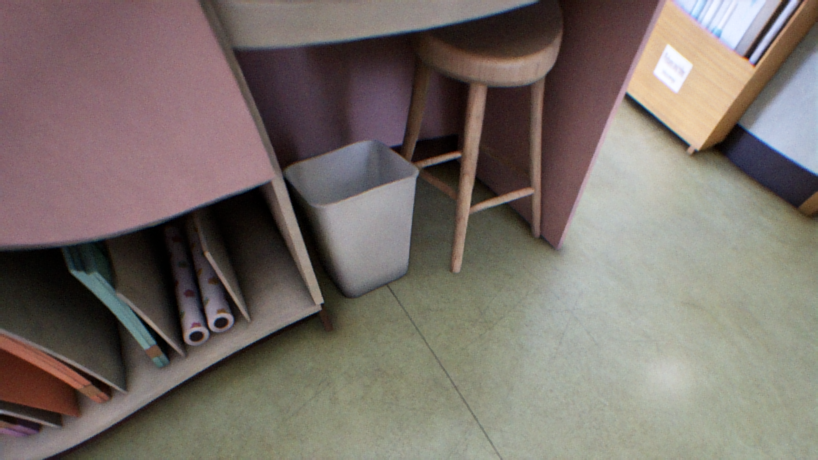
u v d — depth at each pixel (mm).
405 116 818
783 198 1141
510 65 450
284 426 699
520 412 741
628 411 763
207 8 275
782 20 989
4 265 470
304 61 638
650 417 763
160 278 615
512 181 877
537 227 878
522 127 718
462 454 706
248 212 767
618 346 816
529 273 865
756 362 858
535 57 457
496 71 453
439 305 811
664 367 810
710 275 956
